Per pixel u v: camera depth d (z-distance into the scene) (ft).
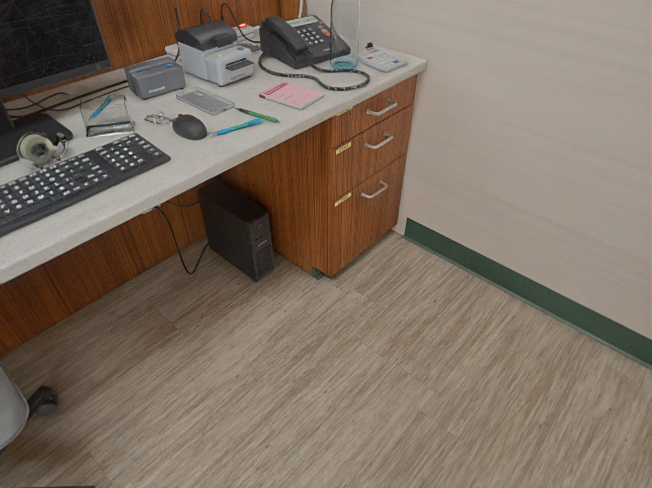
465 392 4.470
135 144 3.186
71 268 4.927
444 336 4.978
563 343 4.910
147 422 4.234
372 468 3.924
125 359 4.751
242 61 4.075
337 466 3.937
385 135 4.841
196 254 5.968
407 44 4.754
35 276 4.659
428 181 5.485
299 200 5.014
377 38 4.966
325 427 4.200
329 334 4.996
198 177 3.048
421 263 5.845
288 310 5.253
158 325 5.087
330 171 4.410
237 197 5.288
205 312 5.229
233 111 3.711
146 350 4.836
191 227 5.979
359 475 3.881
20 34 3.011
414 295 5.430
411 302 5.347
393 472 3.900
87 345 4.883
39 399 4.087
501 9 3.961
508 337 4.969
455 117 4.799
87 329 5.044
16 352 4.815
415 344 4.898
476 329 5.050
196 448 4.052
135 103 3.823
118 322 5.118
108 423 4.226
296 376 4.602
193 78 4.232
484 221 5.217
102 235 5.030
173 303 5.331
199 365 4.697
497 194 4.921
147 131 3.451
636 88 3.578
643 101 3.589
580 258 4.633
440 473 3.894
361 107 4.274
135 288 5.510
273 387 4.508
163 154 3.118
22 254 2.416
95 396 4.433
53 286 4.863
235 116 3.643
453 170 5.156
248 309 5.263
